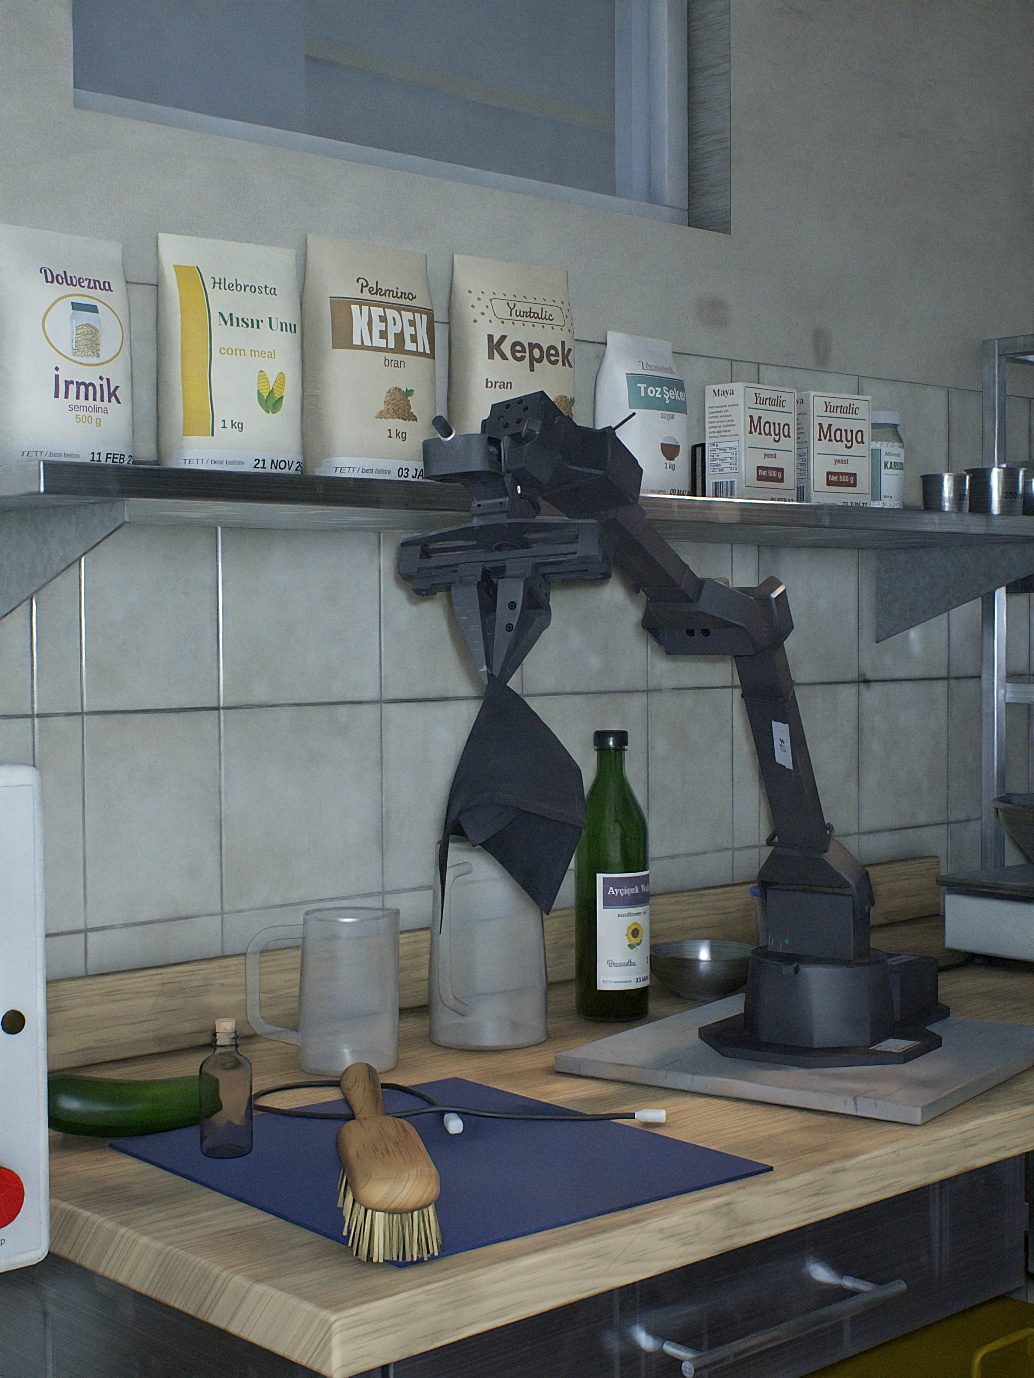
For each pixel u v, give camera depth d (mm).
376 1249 1237
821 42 2526
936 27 2691
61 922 1813
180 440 1613
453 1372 1256
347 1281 1213
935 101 2694
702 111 2444
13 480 1450
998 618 2695
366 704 2048
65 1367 1439
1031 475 2671
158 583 1874
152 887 1878
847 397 2191
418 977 2072
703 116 2443
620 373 1972
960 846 2771
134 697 1860
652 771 2342
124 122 1840
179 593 1890
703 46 2440
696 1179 1419
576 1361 1331
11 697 1773
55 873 1807
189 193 1890
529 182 2281
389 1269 1235
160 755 1880
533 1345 1303
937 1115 1604
